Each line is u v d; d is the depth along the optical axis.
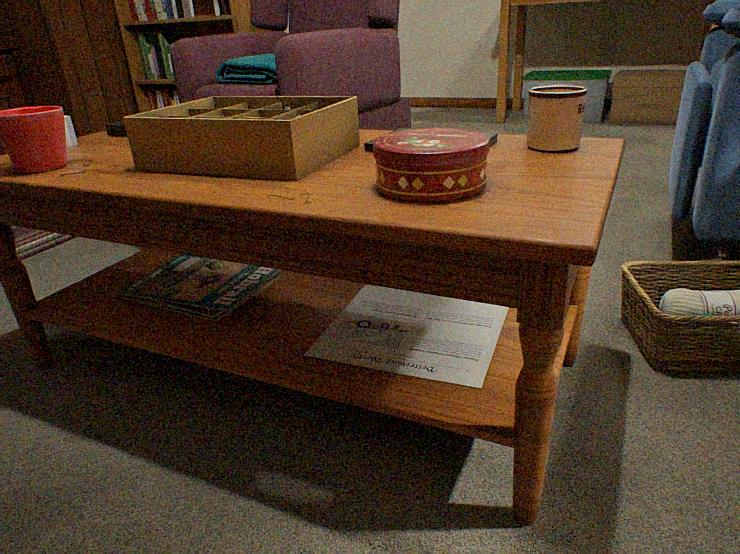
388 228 0.615
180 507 0.812
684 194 1.329
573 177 0.736
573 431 0.913
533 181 0.729
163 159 0.873
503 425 0.731
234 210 0.703
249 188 0.771
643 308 1.065
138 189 0.797
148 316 1.059
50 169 0.931
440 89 4.016
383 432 0.935
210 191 0.767
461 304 1.034
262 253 0.745
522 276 0.596
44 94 2.845
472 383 0.813
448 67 3.929
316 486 0.835
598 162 0.798
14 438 0.970
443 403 0.778
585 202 0.642
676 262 1.180
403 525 0.763
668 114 3.063
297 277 1.184
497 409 0.760
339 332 0.965
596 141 0.919
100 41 2.874
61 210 0.897
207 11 2.978
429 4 3.814
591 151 0.859
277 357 0.907
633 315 1.132
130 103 3.093
